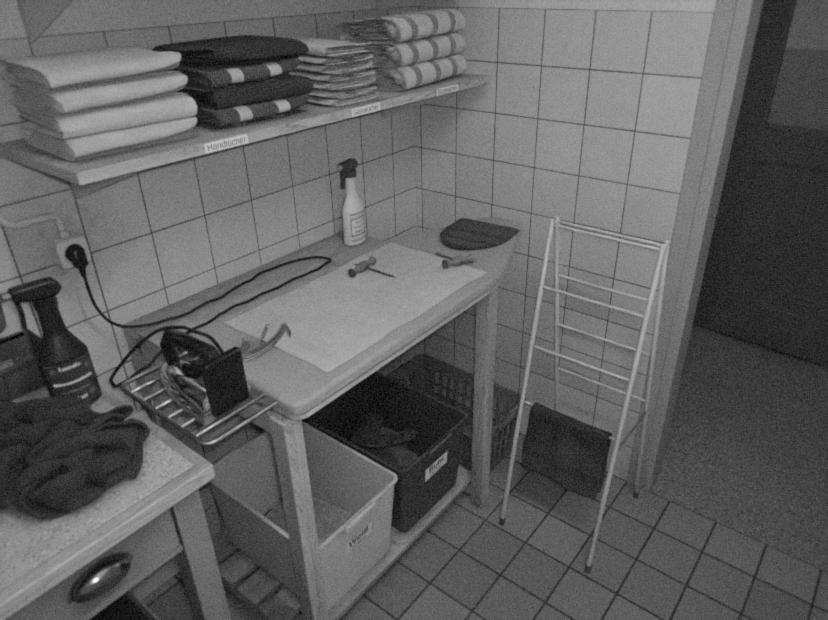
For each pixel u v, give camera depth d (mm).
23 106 1103
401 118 2108
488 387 1860
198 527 1088
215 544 1854
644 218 1781
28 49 1195
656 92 1630
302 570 1393
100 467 970
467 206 2161
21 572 849
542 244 2029
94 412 1055
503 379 2371
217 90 1237
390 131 2082
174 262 1576
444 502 1985
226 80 1224
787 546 1930
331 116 1402
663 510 2066
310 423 1931
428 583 1836
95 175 1028
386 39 1590
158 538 1028
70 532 908
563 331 2110
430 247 1828
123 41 1329
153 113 1120
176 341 1157
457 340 2445
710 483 2170
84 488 976
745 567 1865
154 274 1541
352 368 1279
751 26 1475
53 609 910
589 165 1824
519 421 1888
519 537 1979
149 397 1218
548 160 1900
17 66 1084
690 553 1913
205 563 1126
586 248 1935
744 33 1455
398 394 2103
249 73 1263
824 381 2688
